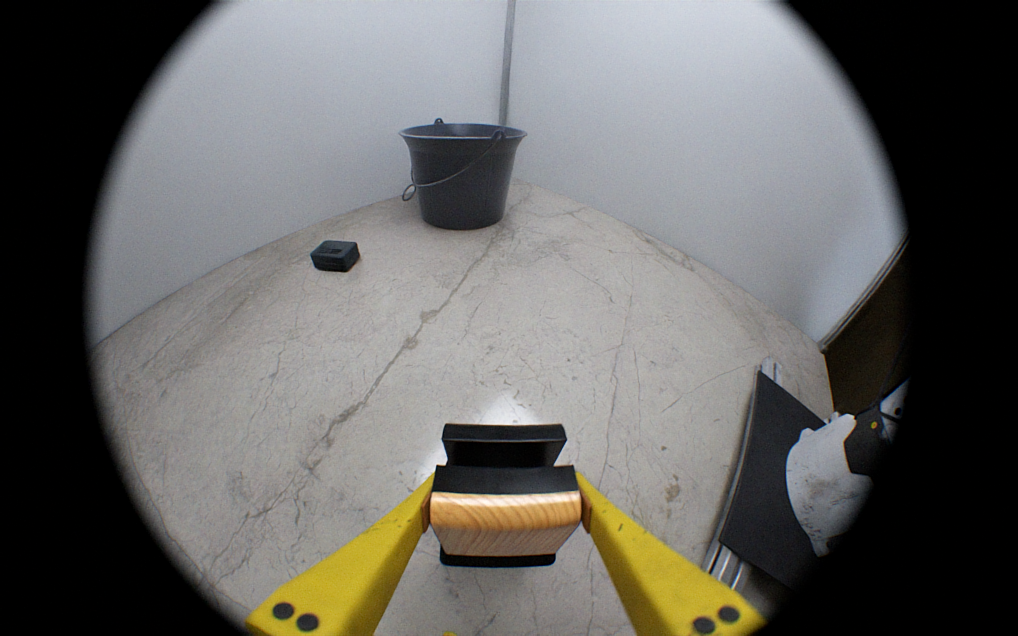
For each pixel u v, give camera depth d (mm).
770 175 399
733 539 150
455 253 557
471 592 163
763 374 304
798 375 353
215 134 329
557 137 784
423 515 75
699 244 618
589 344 398
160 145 239
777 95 296
